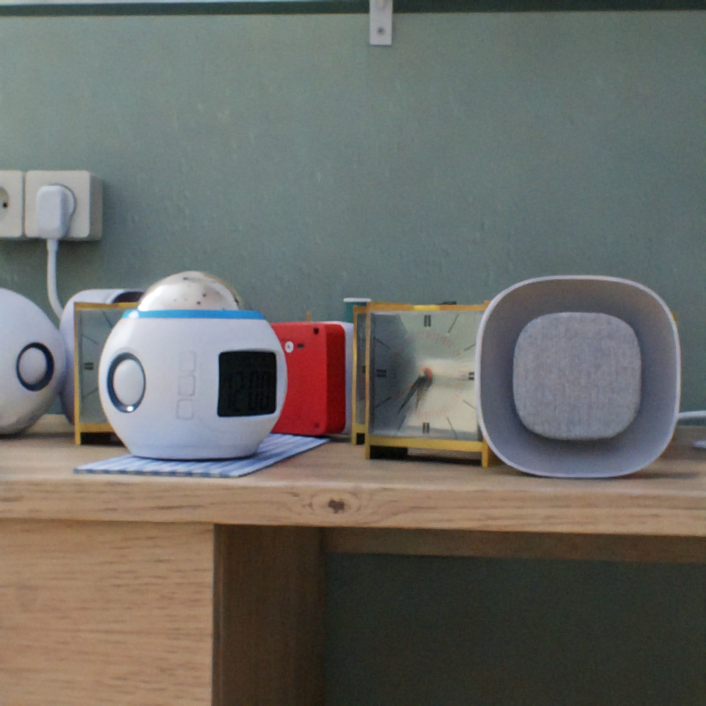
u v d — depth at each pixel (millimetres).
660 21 1345
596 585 1356
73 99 1401
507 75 1359
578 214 1354
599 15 1350
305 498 757
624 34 1348
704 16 1341
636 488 751
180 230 1392
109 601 789
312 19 1377
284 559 1058
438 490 750
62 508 770
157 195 1393
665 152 1346
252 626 911
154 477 777
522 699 1364
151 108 1393
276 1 1380
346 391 1066
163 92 1392
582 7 1352
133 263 1396
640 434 814
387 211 1372
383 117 1371
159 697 787
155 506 765
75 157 1401
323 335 1053
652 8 1345
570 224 1355
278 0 1380
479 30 1361
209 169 1388
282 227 1382
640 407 817
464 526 749
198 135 1389
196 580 784
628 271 1350
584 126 1353
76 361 999
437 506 750
